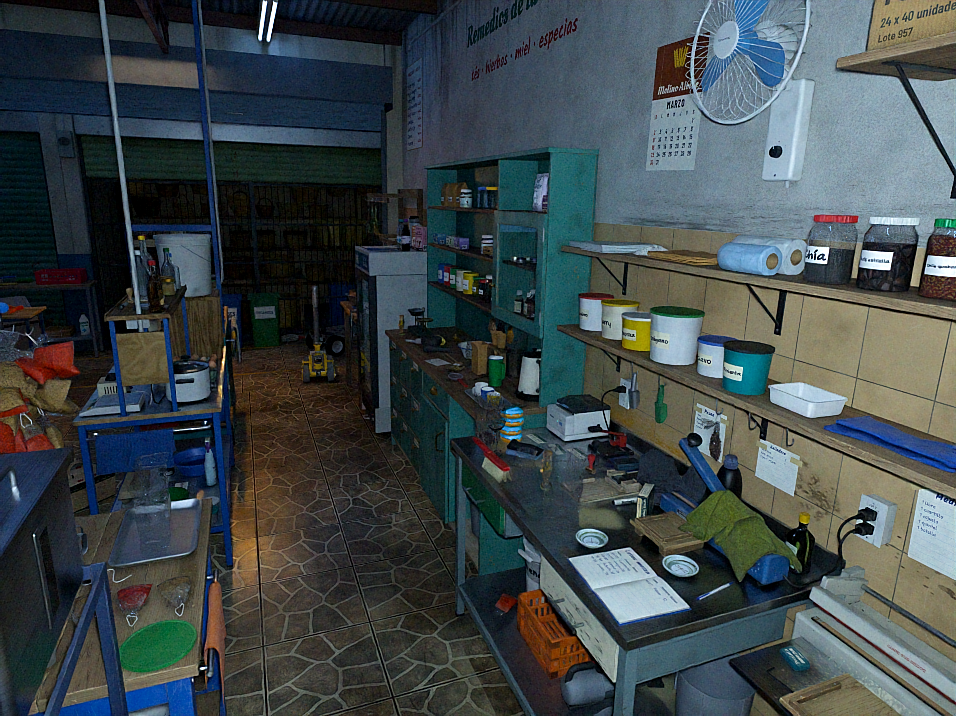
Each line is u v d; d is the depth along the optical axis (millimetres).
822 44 1635
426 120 5029
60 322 7124
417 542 3339
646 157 2370
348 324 5920
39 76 4485
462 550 2674
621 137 2513
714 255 1935
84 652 1345
